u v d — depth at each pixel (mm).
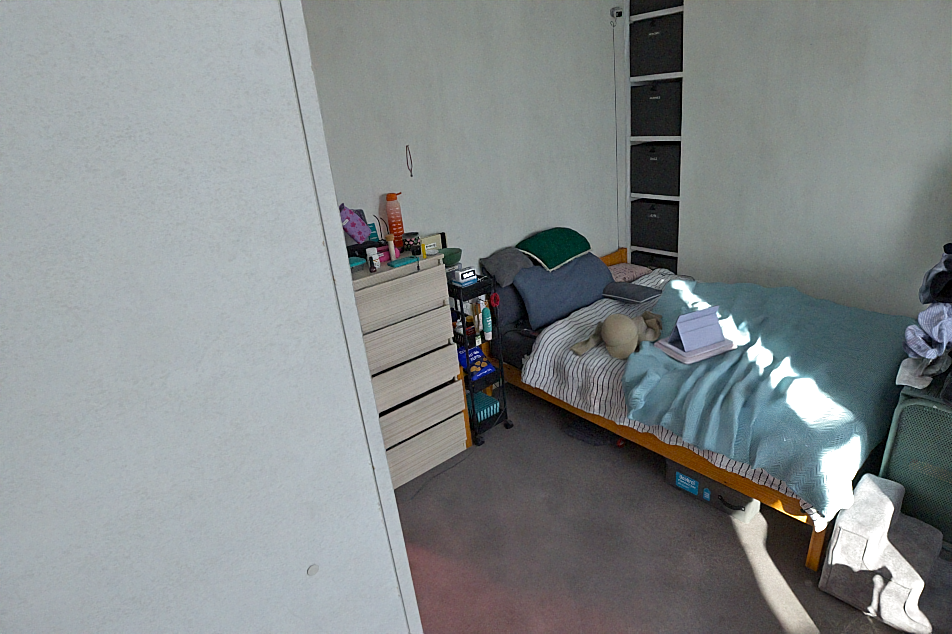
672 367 2415
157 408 422
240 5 394
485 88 2956
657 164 3713
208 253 421
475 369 2873
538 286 3125
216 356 443
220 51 393
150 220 390
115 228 376
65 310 367
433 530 2373
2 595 376
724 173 3344
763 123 3065
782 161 3048
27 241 344
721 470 2162
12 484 367
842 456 1812
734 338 2645
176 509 449
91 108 350
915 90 2454
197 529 464
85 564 410
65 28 331
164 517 444
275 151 436
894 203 2671
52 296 360
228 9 389
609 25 3469
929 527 1785
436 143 2837
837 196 2876
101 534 414
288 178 448
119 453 410
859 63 2600
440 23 2686
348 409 538
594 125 3592
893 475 1895
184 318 420
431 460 2780
